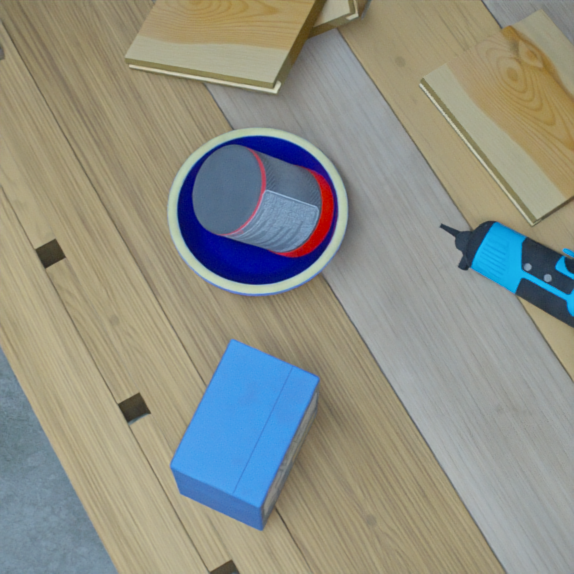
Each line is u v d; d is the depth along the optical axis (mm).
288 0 1146
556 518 1065
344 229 1081
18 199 1164
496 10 1234
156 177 1171
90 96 1200
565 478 1077
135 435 1089
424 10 1234
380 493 1072
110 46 1219
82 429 1090
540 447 1086
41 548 1927
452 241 1151
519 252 1091
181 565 1051
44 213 1159
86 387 1103
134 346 1116
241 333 1120
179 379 1106
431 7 1235
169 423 1092
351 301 1131
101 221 1156
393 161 1178
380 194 1166
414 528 1062
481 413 1096
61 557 1922
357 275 1139
